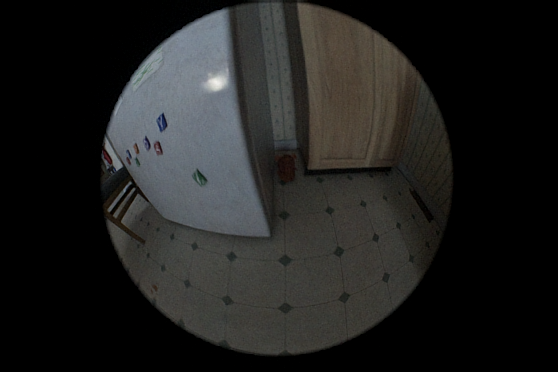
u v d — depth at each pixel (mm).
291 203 623
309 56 271
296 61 416
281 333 129
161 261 291
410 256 192
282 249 439
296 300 247
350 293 213
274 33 359
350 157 600
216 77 117
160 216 548
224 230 430
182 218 420
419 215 318
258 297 265
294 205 611
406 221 346
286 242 463
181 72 90
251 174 251
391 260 241
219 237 485
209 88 128
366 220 462
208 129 179
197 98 136
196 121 165
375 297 150
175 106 133
